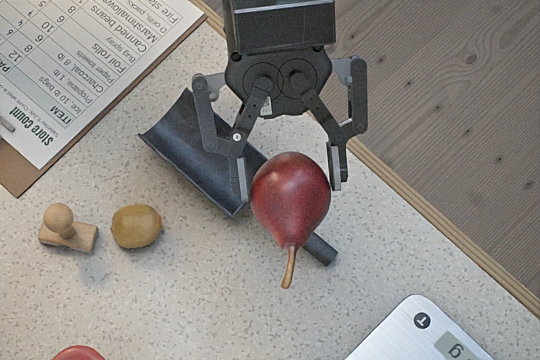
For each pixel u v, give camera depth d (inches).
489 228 79.92
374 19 87.96
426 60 86.20
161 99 44.87
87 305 41.09
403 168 82.15
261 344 40.29
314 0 24.32
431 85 85.22
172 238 42.19
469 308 40.72
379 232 42.12
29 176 43.34
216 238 42.15
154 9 46.56
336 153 29.75
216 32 46.22
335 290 41.14
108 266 41.75
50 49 45.80
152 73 45.41
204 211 42.65
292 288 41.21
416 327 39.73
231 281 41.38
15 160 43.66
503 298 40.87
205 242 42.09
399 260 41.60
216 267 41.63
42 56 45.65
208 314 40.83
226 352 40.19
